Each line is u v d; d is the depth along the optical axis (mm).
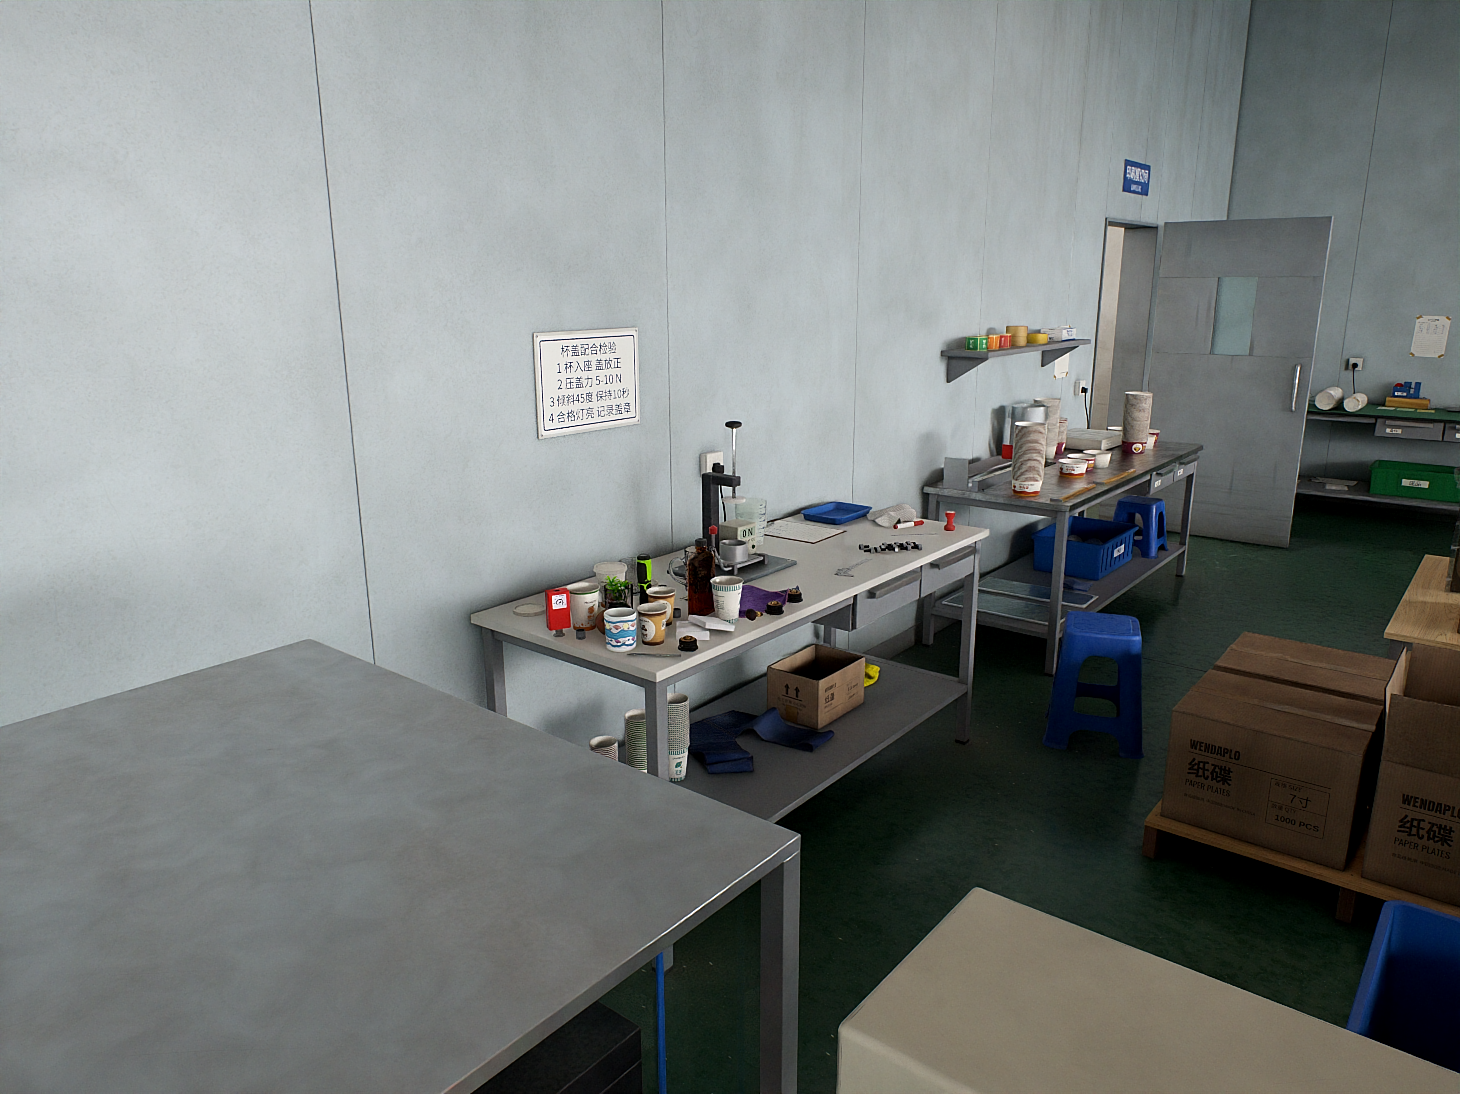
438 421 2654
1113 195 6178
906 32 4109
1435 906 2700
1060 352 5627
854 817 3397
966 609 3799
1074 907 2906
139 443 2095
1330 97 7629
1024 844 3231
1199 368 6861
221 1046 506
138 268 2043
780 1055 726
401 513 2609
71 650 2055
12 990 547
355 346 2438
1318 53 7622
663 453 3356
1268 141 7935
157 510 2143
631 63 2985
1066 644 3841
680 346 3340
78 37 1904
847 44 3807
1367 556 6561
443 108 2525
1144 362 7100
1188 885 3010
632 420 3207
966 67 4534
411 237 2510
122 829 707
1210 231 6655
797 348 3856
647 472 3309
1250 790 2971
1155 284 7063
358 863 665
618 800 744
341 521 2480
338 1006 534
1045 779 3650
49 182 1903
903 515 3833
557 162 2828
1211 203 7817
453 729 863
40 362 1936
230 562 2281
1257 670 3367
